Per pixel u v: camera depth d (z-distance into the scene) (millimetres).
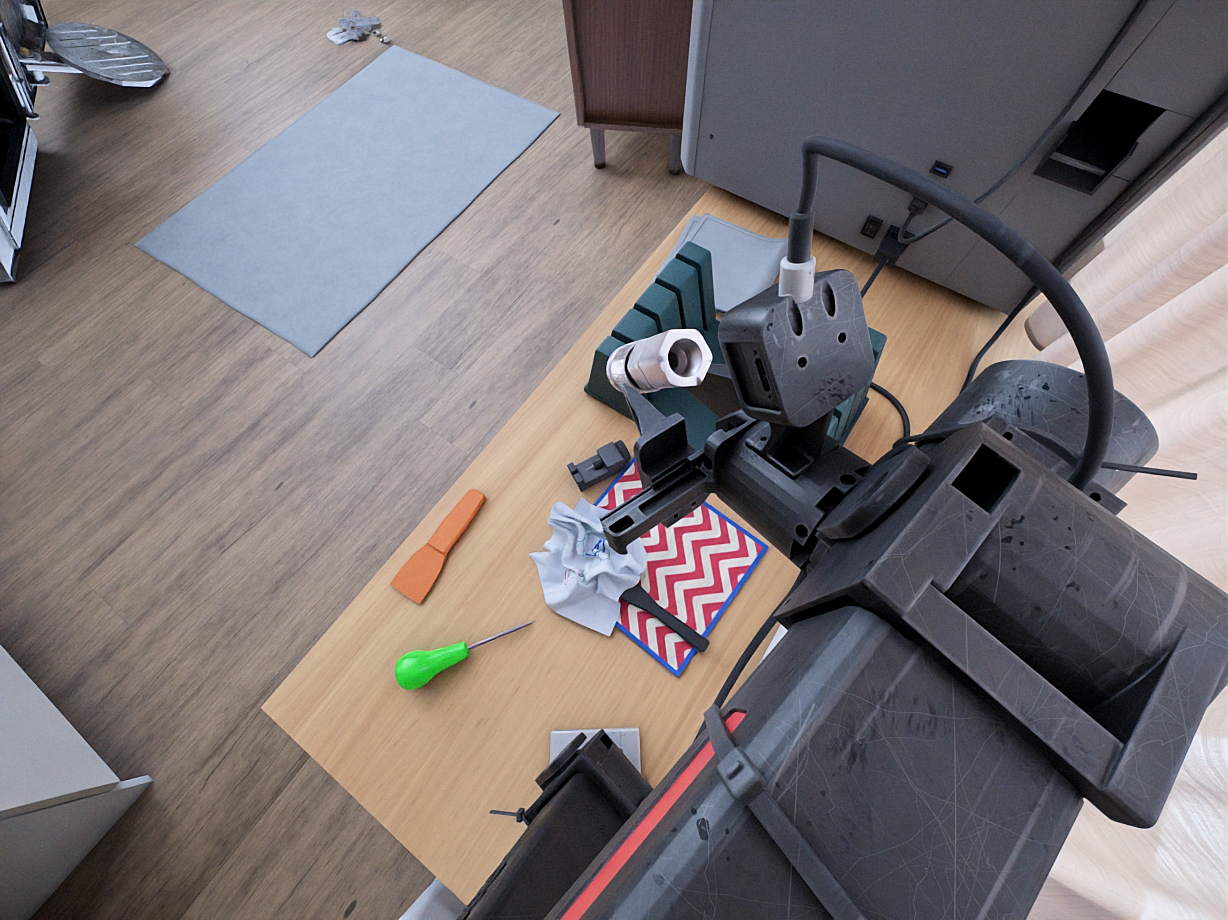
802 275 156
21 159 1570
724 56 565
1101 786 84
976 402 184
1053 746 86
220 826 947
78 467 1243
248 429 1272
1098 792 84
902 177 115
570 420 600
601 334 647
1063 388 167
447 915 532
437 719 480
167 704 1031
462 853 439
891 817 84
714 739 100
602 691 486
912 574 97
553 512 511
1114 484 166
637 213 1525
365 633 512
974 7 418
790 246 152
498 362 1331
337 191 1588
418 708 484
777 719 93
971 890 80
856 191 601
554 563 526
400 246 1492
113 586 1127
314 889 906
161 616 1099
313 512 1183
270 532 1167
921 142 520
